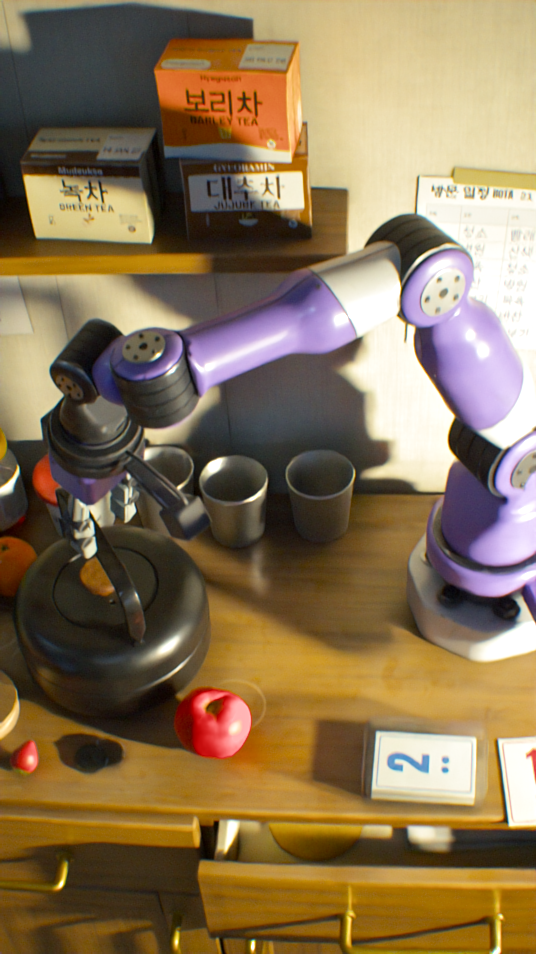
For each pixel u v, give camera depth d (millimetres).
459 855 1089
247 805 1010
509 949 1159
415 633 1126
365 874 968
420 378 1154
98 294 1115
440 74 927
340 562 1194
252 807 1008
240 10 903
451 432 998
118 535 1112
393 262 789
